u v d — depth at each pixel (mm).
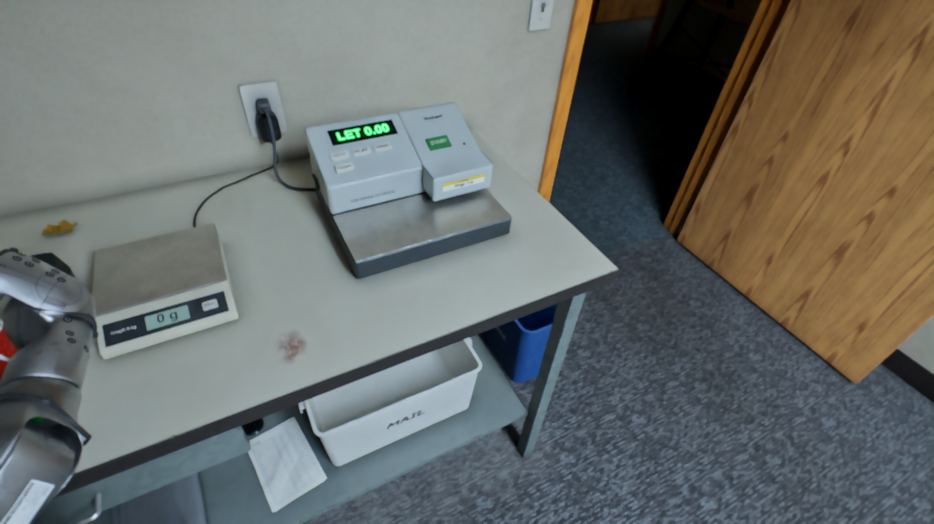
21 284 510
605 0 4963
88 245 929
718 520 1473
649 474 1566
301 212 1041
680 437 1668
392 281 903
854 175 1661
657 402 1766
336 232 958
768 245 2016
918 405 1819
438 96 1276
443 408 1329
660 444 1645
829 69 1638
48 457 436
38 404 448
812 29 1650
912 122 1481
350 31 1066
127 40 890
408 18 1108
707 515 1482
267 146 1144
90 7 837
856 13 1529
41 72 862
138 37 895
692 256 2387
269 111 1054
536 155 1594
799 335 2006
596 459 1593
